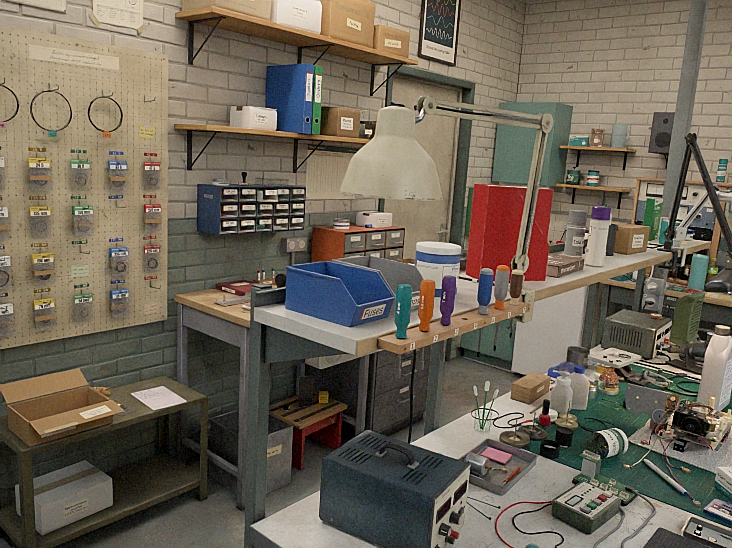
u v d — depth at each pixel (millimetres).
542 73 4769
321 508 1156
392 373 3311
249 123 2747
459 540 1140
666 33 4166
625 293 3930
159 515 2570
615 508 1238
